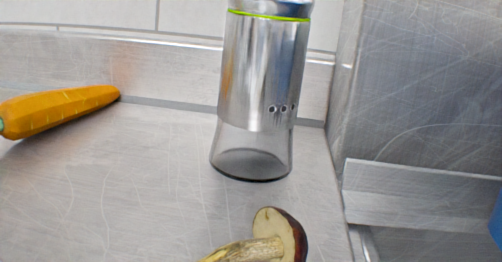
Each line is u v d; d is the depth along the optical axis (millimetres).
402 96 284
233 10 233
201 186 249
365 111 290
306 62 356
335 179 279
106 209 213
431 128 290
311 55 369
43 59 375
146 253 184
